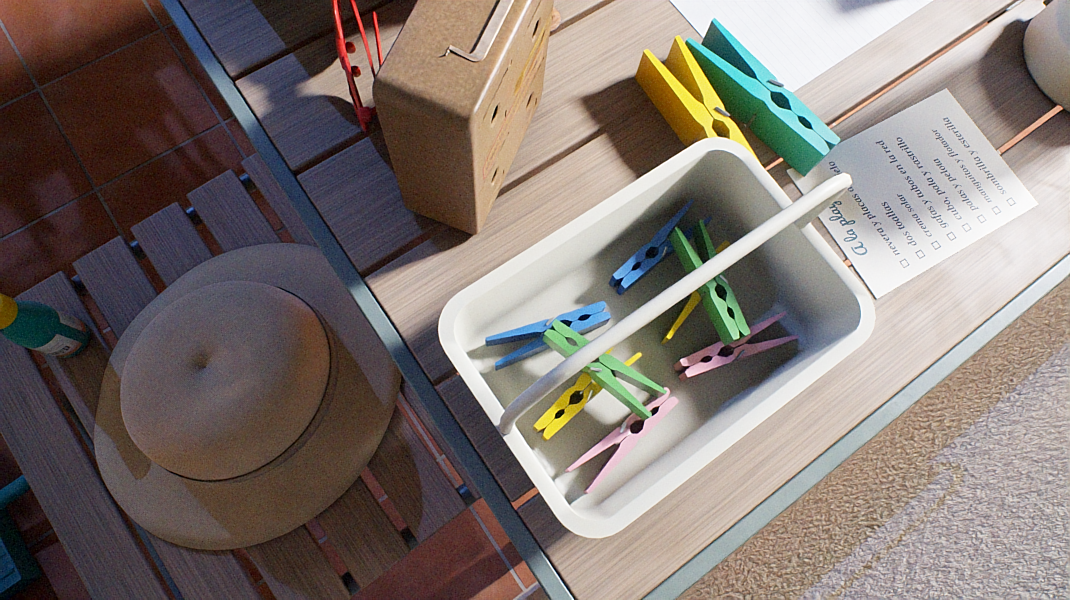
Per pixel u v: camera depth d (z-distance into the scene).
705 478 0.396
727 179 0.405
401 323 0.411
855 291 0.366
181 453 0.538
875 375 0.421
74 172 1.197
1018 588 0.256
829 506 0.485
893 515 0.396
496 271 0.356
